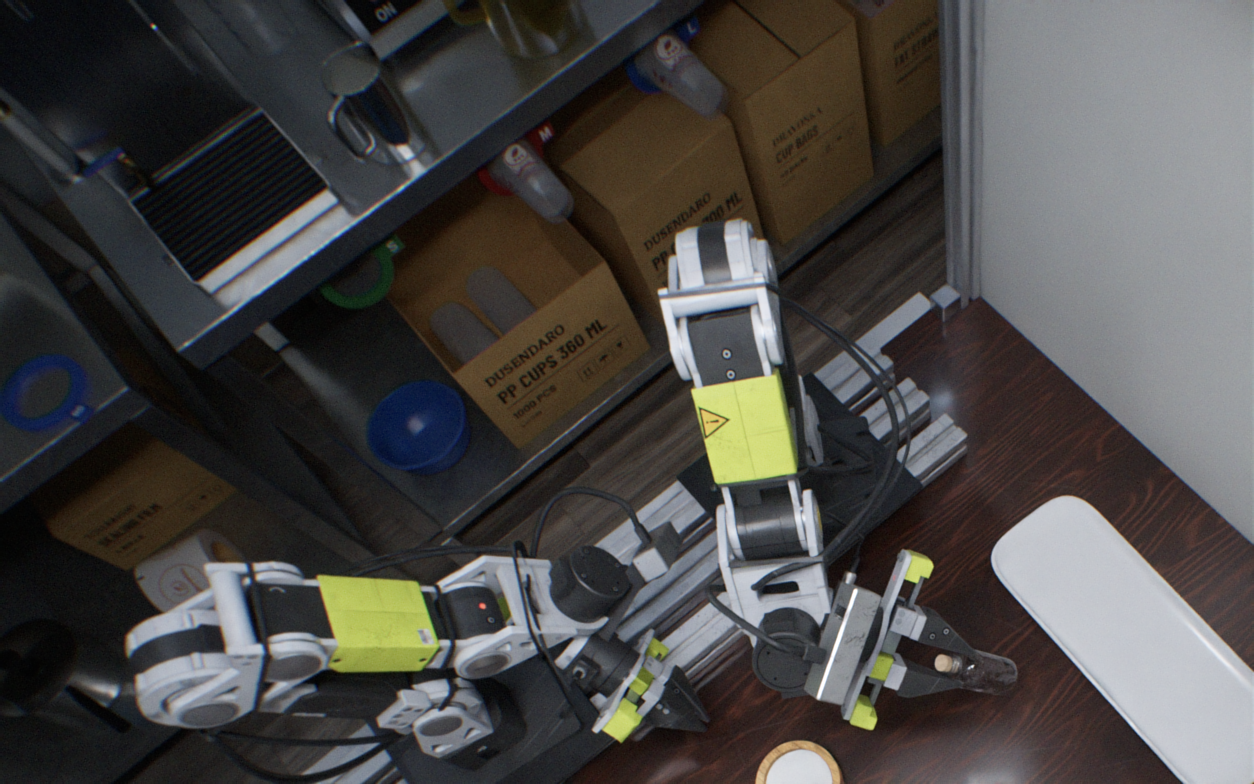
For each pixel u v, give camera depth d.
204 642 0.664
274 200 1.317
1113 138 0.785
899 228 2.231
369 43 1.361
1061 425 1.096
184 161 1.360
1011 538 1.043
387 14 1.361
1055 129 0.836
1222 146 0.699
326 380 2.029
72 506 1.737
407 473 1.947
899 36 1.880
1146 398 1.010
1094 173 0.834
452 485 1.930
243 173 1.336
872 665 0.820
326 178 1.359
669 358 1.998
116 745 1.769
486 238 1.975
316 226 1.335
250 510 1.893
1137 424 1.061
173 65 1.272
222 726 0.707
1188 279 0.828
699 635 1.021
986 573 1.051
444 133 1.365
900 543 1.070
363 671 0.736
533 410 1.887
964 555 1.059
